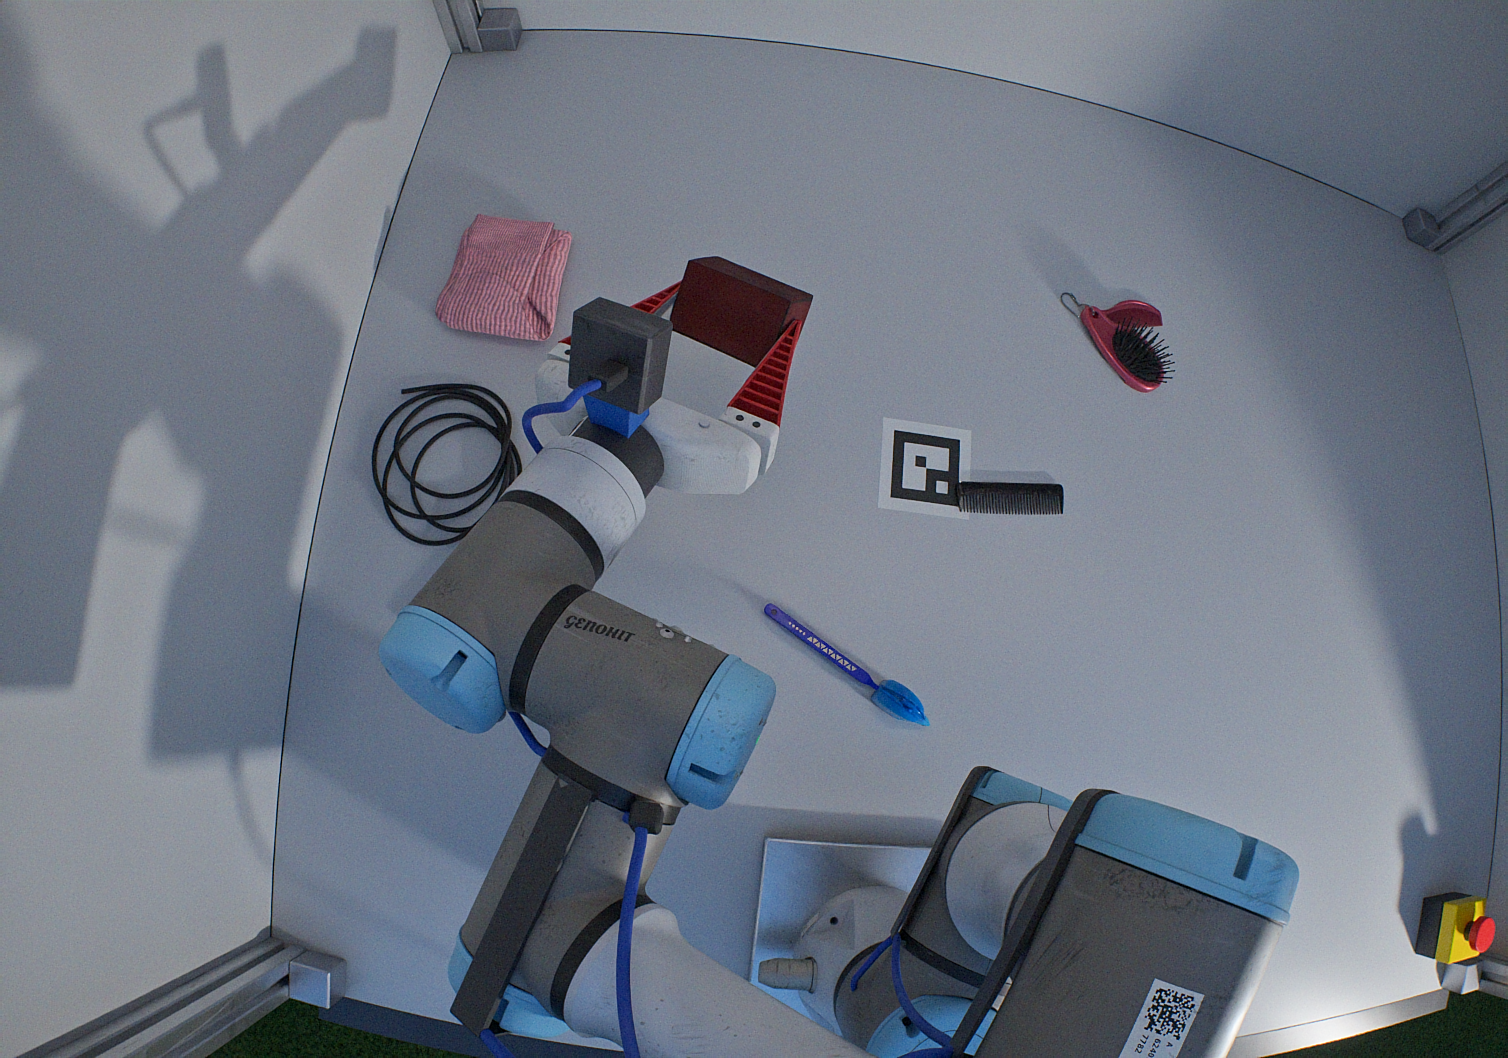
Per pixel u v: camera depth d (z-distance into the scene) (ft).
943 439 2.125
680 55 2.373
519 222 2.141
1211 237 2.295
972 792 1.397
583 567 1.109
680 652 0.968
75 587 1.109
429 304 2.180
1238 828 1.930
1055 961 0.620
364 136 1.931
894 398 2.145
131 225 1.108
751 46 2.387
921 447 2.120
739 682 0.948
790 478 2.097
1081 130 2.359
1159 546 2.082
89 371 1.081
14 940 0.894
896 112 2.342
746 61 2.372
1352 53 1.715
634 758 0.917
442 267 2.204
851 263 2.223
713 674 0.950
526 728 1.070
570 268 2.205
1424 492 2.143
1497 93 1.531
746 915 1.888
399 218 2.238
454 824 1.916
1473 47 1.421
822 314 2.189
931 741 1.976
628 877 0.821
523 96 2.333
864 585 2.048
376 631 2.004
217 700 1.611
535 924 0.866
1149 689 2.006
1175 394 2.173
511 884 0.894
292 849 1.888
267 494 1.779
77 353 1.041
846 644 2.019
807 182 2.276
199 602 1.520
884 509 2.086
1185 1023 0.514
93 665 1.166
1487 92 1.554
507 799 1.932
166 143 1.139
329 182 1.805
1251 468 2.136
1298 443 2.158
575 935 0.843
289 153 1.580
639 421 1.232
